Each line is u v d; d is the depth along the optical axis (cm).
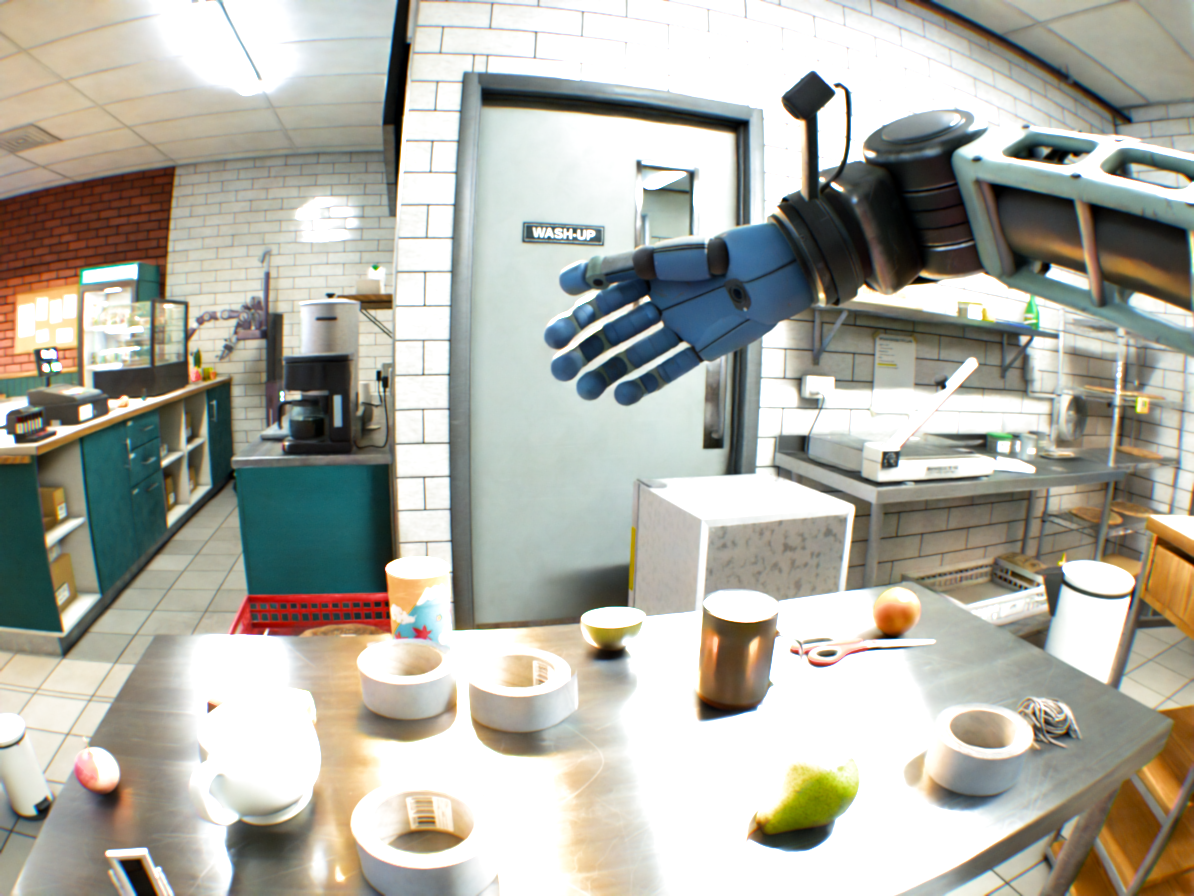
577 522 234.2
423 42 183.5
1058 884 61.5
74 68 239.2
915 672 78.1
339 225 554.5
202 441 472.7
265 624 199.1
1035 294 27.2
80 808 41.0
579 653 85.8
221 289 534.1
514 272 213.5
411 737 64.2
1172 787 89.6
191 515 442.7
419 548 213.4
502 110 202.1
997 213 27.2
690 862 47.5
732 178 227.0
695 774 60.0
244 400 558.3
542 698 66.9
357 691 72.2
